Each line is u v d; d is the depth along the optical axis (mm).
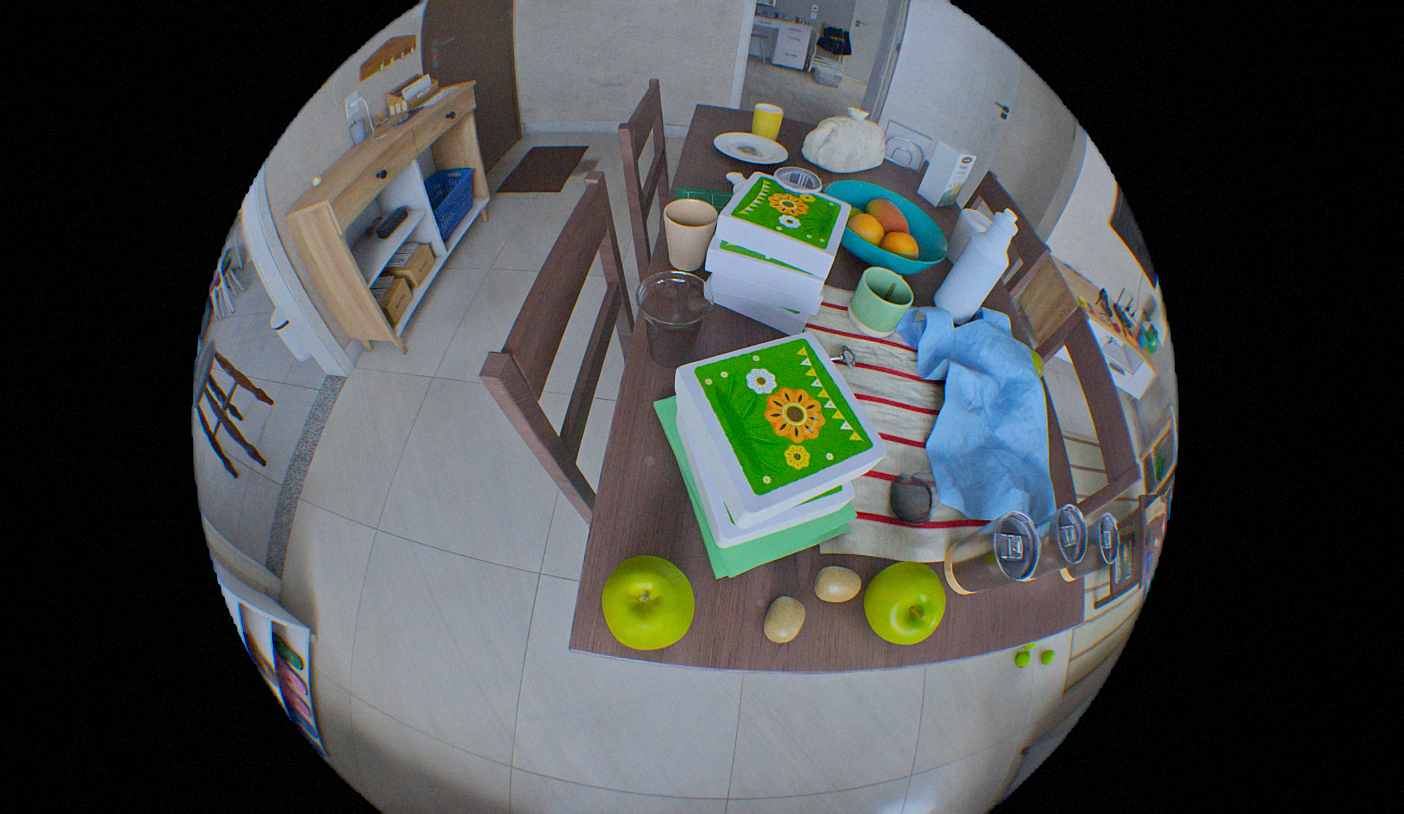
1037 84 1156
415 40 922
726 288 599
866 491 514
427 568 1098
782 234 511
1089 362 577
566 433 601
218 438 1136
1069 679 928
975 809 666
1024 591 448
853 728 960
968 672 1032
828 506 440
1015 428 555
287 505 1097
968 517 503
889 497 507
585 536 1207
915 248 677
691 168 873
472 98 1312
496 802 758
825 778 877
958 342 645
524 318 436
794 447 383
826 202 568
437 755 804
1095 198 1058
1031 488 506
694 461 463
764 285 565
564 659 1025
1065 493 533
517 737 890
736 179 830
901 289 622
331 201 781
